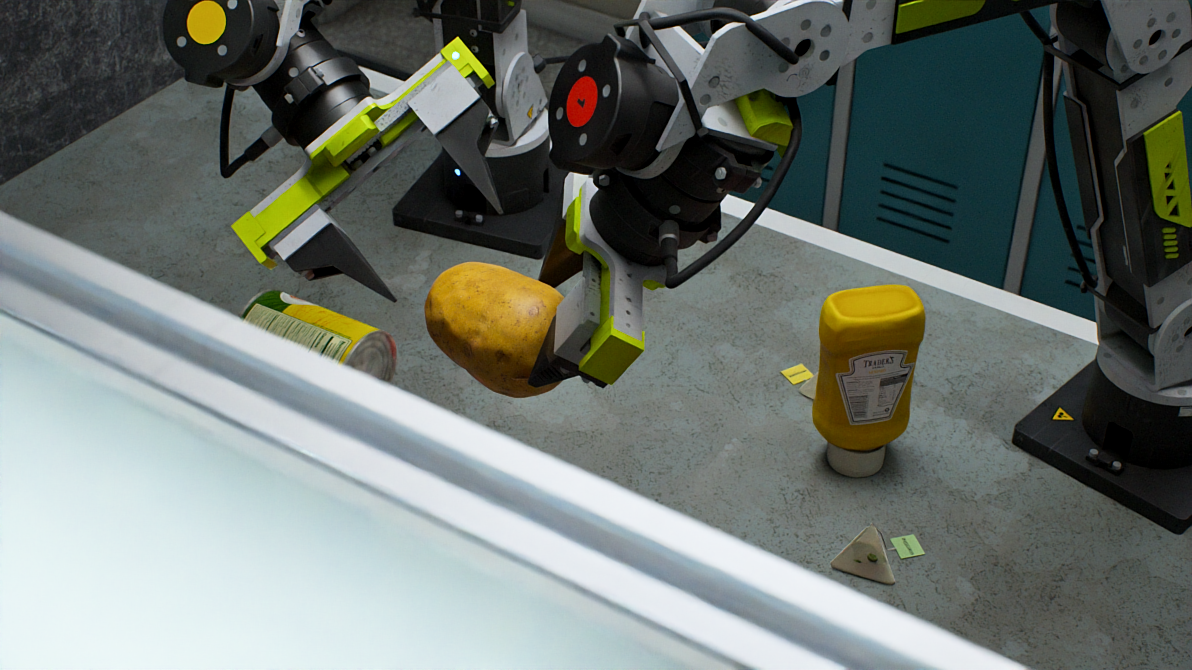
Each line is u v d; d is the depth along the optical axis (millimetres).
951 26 927
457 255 1487
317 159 1083
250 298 1438
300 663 411
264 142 1112
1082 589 1181
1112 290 1208
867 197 2640
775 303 1434
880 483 1263
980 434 1306
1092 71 1033
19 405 422
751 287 1452
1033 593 1178
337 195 1097
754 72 883
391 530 359
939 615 1162
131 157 1609
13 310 415
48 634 483
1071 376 1360
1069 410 1304
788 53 877
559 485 367
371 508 362
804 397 1340
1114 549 1211
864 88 2539
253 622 413
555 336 960
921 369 1367
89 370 397
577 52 899
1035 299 2568
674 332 1403
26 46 1541
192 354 413
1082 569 1196
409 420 384
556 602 341
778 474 1271
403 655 383
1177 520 1215
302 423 383
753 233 1514
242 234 1095
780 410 1327
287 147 1623
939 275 1471
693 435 1304
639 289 956
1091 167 1119
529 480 368
